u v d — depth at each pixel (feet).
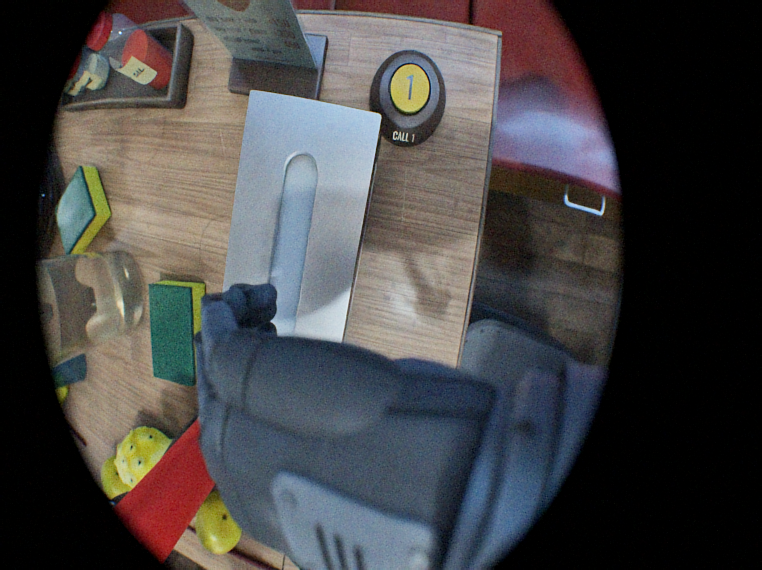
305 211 0.789
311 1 1.646
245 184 0.799
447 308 0.927
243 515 0.243
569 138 1.544
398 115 0.831
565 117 1.539
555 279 2.852
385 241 0.953
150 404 1.210
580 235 2.760
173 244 1.120
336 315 0.772
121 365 1.232
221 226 1.070
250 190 0.797
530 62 1.561
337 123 0.737
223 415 0.229
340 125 0.736
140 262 1.163
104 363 1.260
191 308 1.008
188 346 1.010
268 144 0.778
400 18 0.893
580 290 2.794
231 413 0.226
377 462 0.168
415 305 0.947
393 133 0.864
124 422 1.261
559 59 1.514
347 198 0.745
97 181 1.152
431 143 0.902
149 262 1.152
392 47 0.905
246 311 0.385
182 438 0.826
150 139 1.113
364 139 0.726
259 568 1.162
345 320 0.769
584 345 2.811
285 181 0.794
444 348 0.937
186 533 1.239
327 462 0.184
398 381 0.193
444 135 0.893
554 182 1.887
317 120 0.747
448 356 0.936
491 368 2.293
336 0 1.773
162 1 2.036
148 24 1.086
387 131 0.871
